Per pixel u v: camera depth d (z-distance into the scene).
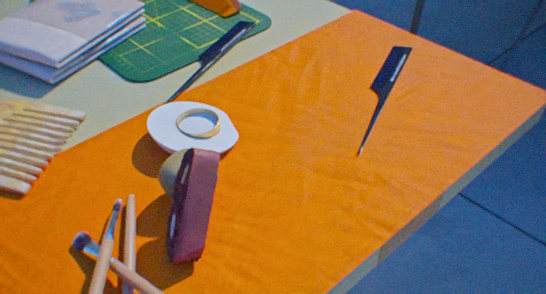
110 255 0.384
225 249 0.414
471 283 1.276
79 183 0.470
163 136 0.486
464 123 0.533
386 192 0.461
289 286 0.389
